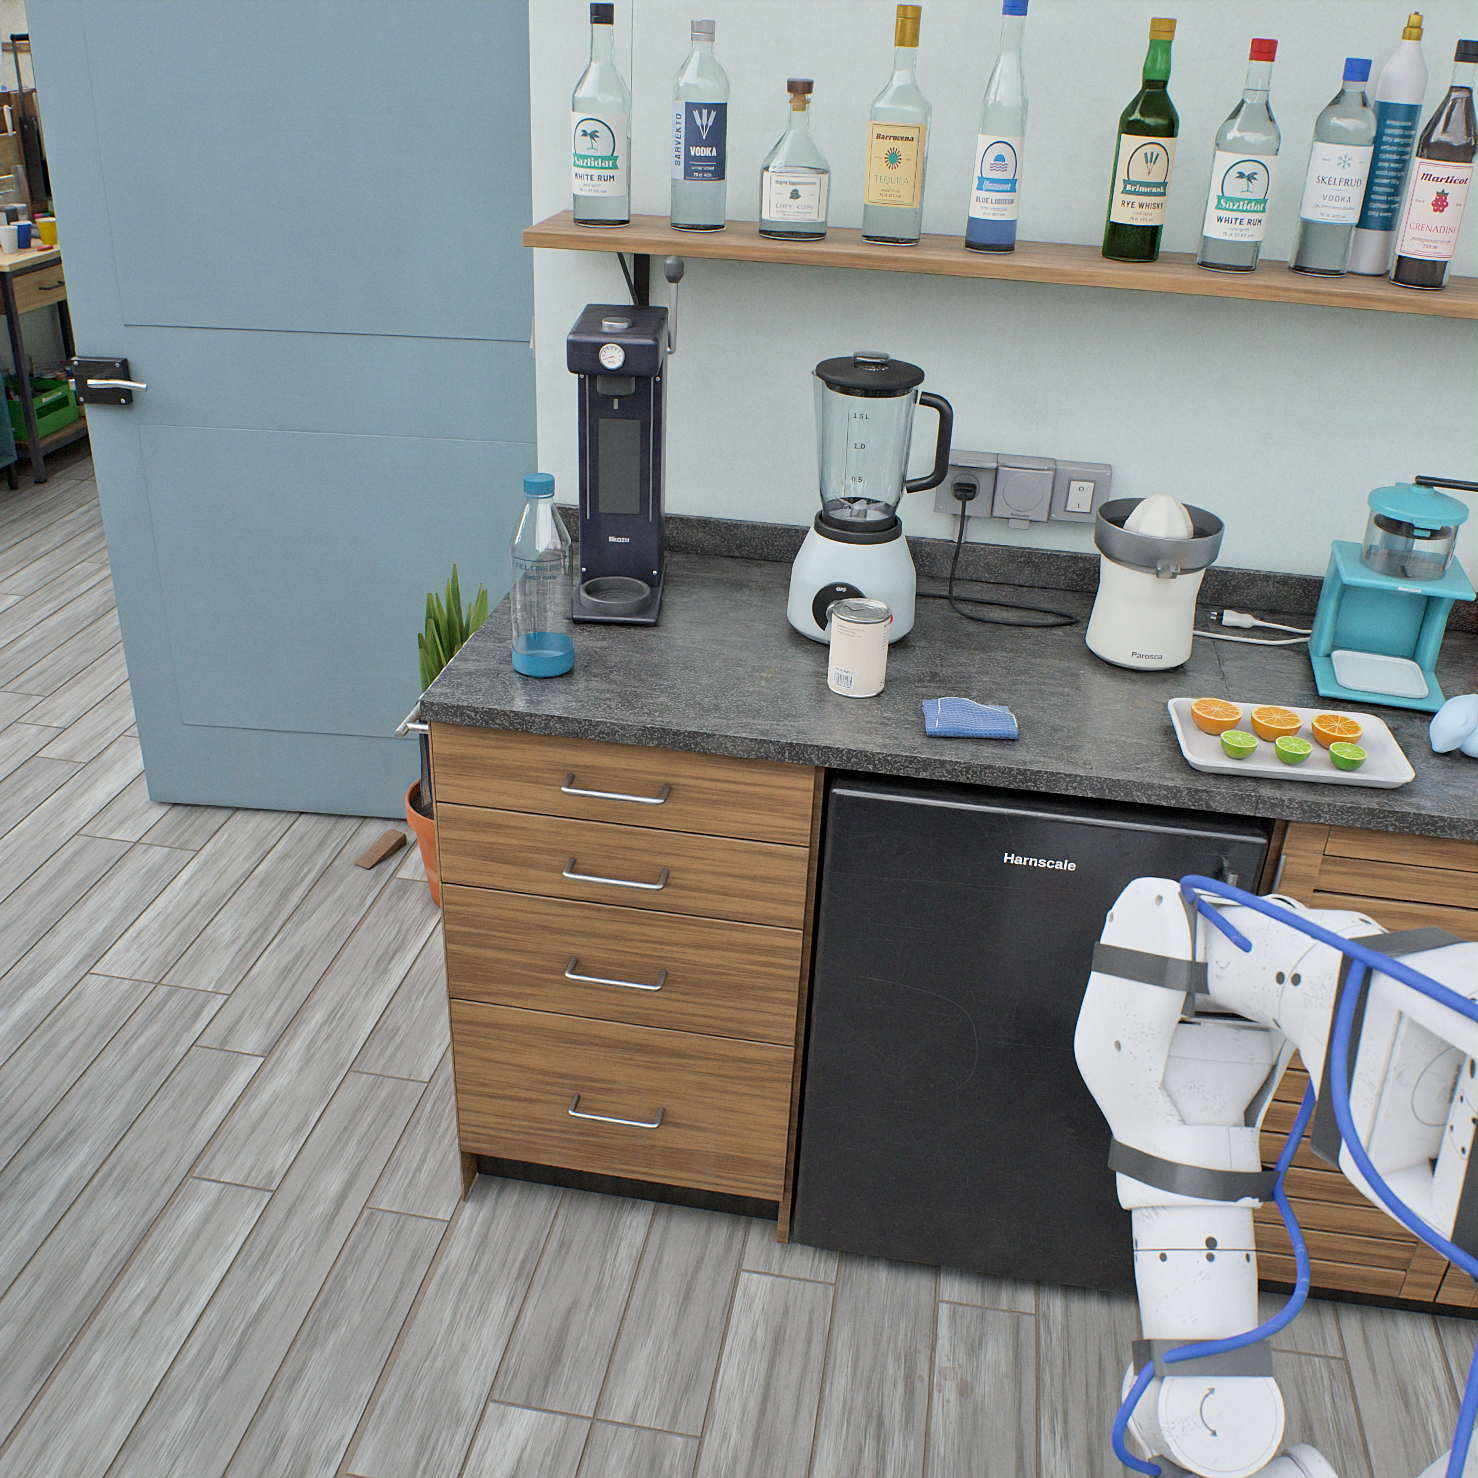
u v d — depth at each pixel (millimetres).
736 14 1994
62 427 5454
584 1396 1986
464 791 1934
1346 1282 2069
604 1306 2125
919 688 1941
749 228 2051
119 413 2886
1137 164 1870
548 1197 2312
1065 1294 2173
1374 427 2101
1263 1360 868
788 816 1866
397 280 2727
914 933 1892
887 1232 2143
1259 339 2073
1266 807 1725
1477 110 1889
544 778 1903
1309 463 2141
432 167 2627
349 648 3096
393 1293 2128
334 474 2915
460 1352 2041
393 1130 2430
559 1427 1940
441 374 2809
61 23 2549
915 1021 1957
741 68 2025
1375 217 1894
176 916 2944
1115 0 1906
